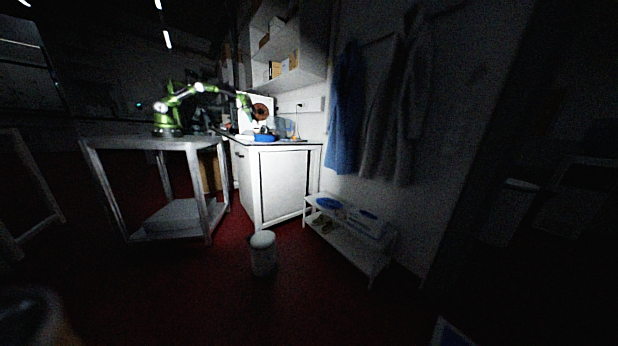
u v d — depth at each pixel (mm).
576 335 850
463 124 737
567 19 509
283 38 1403
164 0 3584
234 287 959
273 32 1504
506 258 1379
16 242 998
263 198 1346
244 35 2856
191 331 746
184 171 2972
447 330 824
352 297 955
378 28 971
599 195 1510
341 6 1175
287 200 1534
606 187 1504
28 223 1349
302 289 979
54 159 3075
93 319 761
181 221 1193
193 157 1005
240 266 1102
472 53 690
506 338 813
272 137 1300
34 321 285
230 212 1741
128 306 823
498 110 649
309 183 1748
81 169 2668
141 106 4463
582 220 1597
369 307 907
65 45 3563
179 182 2449
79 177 2346
